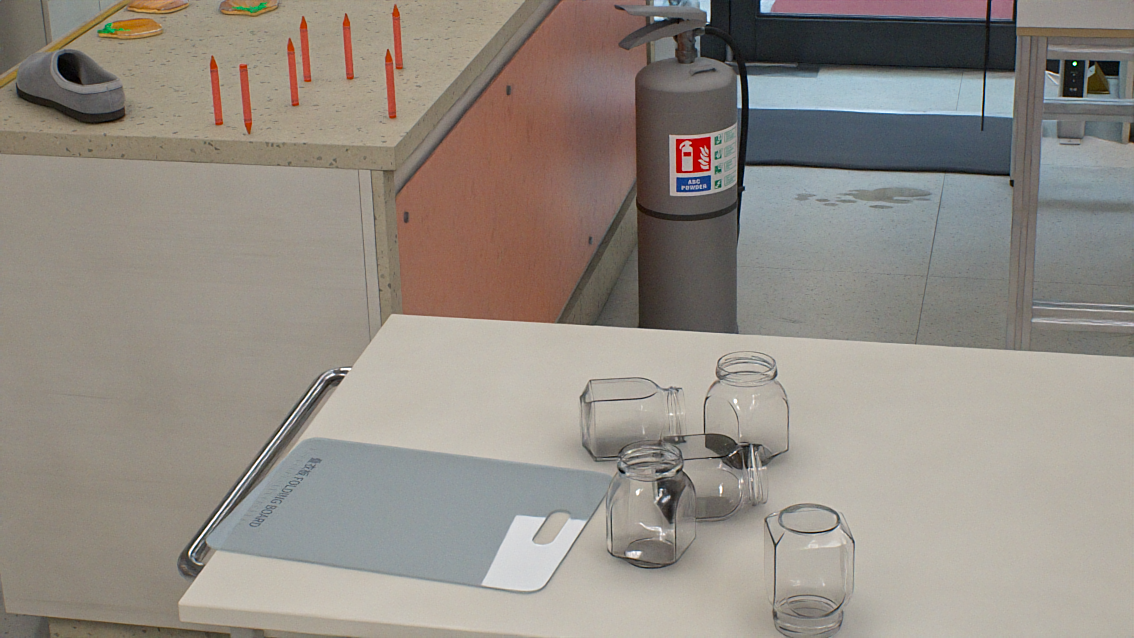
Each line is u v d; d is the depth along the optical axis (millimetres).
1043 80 3961
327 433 2357
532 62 3897
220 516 2243
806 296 4795
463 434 2344
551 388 2445
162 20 3664
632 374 2472
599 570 2063
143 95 3266
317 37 3533
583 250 4430
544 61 3990
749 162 5610
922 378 2437
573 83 4247
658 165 4306
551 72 4052
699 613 1984
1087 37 3915
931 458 2255
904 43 6325
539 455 2291
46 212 3166
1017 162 4029
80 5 5849
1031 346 4507
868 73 6330
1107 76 6204
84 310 3216
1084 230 5109
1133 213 5202
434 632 1983
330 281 3107
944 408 2364
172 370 3222
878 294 4792
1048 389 2399
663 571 2057
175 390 3235
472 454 2298
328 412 2406
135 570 3377
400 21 3607
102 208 3143
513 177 3804
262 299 3143
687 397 2411
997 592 2001
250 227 3102
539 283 4051
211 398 3226
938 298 4759
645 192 4357
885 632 1944
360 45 3481
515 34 3807
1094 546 2074
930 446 2280
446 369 2502
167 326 3195
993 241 5063
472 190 3533
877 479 2216
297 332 3151
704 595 2014
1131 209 5228
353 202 3051
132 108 3207
